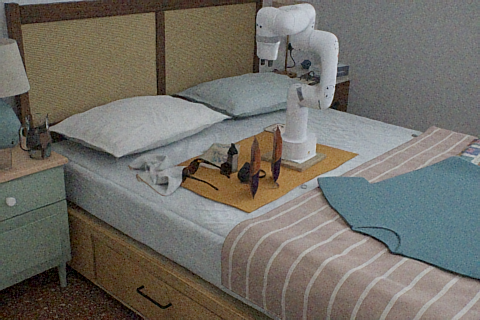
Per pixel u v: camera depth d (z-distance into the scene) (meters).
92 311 2.077
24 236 1.966
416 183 1.907
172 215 1.754
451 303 1.293
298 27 1.772
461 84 3.080
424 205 1.750
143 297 1.932
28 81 2.185
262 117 2.651
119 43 2.451
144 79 2.613
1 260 1.925
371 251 1.507
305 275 1.408
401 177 1.953
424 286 1.352
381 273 1.399
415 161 2.126
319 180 1.906
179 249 1.763
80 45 2.311
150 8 2.508
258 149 1.746
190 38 2.755
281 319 1.481
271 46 1.780
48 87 2.257
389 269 1.416
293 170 2.052
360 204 1.743
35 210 1.974
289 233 1.568
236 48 3.025
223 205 1.783
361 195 1.803
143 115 2.176
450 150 2.251
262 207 1.777
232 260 1.557
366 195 1.804
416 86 3.261
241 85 2.625
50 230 2.040
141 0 2.460
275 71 3.318
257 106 2.542
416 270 1.410
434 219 1.665
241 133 2.435
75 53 2.304
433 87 3.193
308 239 1.540
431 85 3.198
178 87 2.789
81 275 2.290
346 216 1.668
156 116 2.183
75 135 2.117
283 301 1.446
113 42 2.427
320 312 1.380
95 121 2.123
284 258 1.460
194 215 1.730
